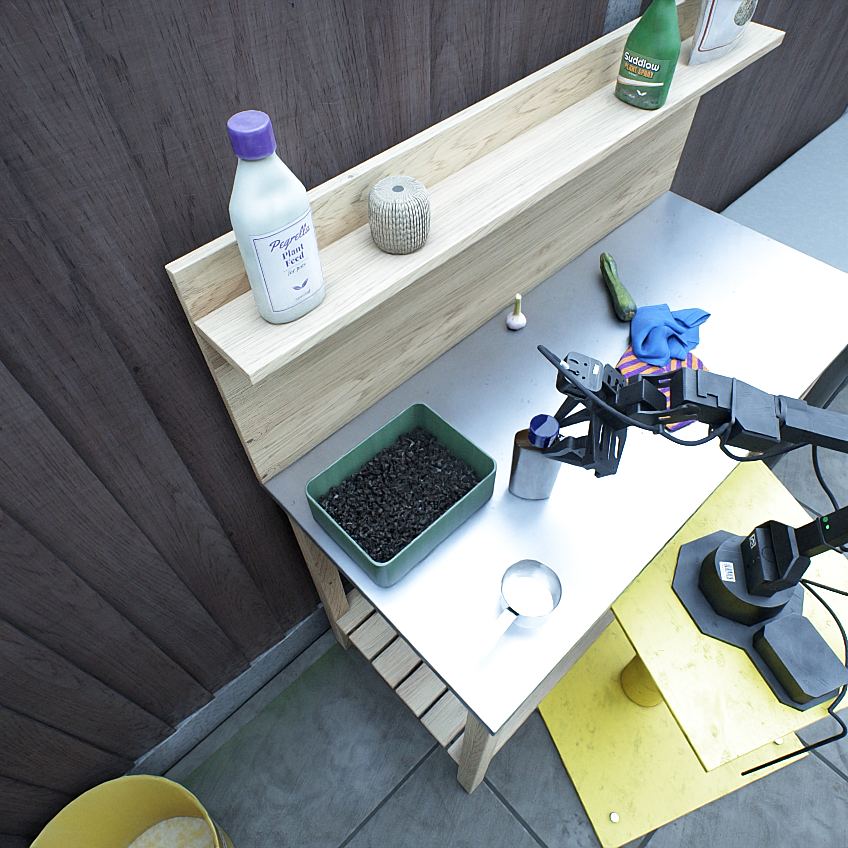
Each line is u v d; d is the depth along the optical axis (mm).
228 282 723
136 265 682
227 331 710
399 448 1031
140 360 764
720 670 1011
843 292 1240
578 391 736
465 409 1091
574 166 889
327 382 968
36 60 515
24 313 630
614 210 1318
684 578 1094
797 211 1779
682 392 704
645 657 1026
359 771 1492
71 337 678
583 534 944
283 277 663
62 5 503
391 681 1400
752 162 1897
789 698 976
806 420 714
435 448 1039
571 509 969
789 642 982
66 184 588
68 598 915
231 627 1326
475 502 938
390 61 761
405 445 1044
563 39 953
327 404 1003
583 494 984
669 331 1132
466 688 817
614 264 1260
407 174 824
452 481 971
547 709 1549
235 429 949
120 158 602
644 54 922
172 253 711
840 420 730
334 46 695
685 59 1069
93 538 882
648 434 1050
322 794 1466
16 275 602
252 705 1586
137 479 876
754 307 1222
